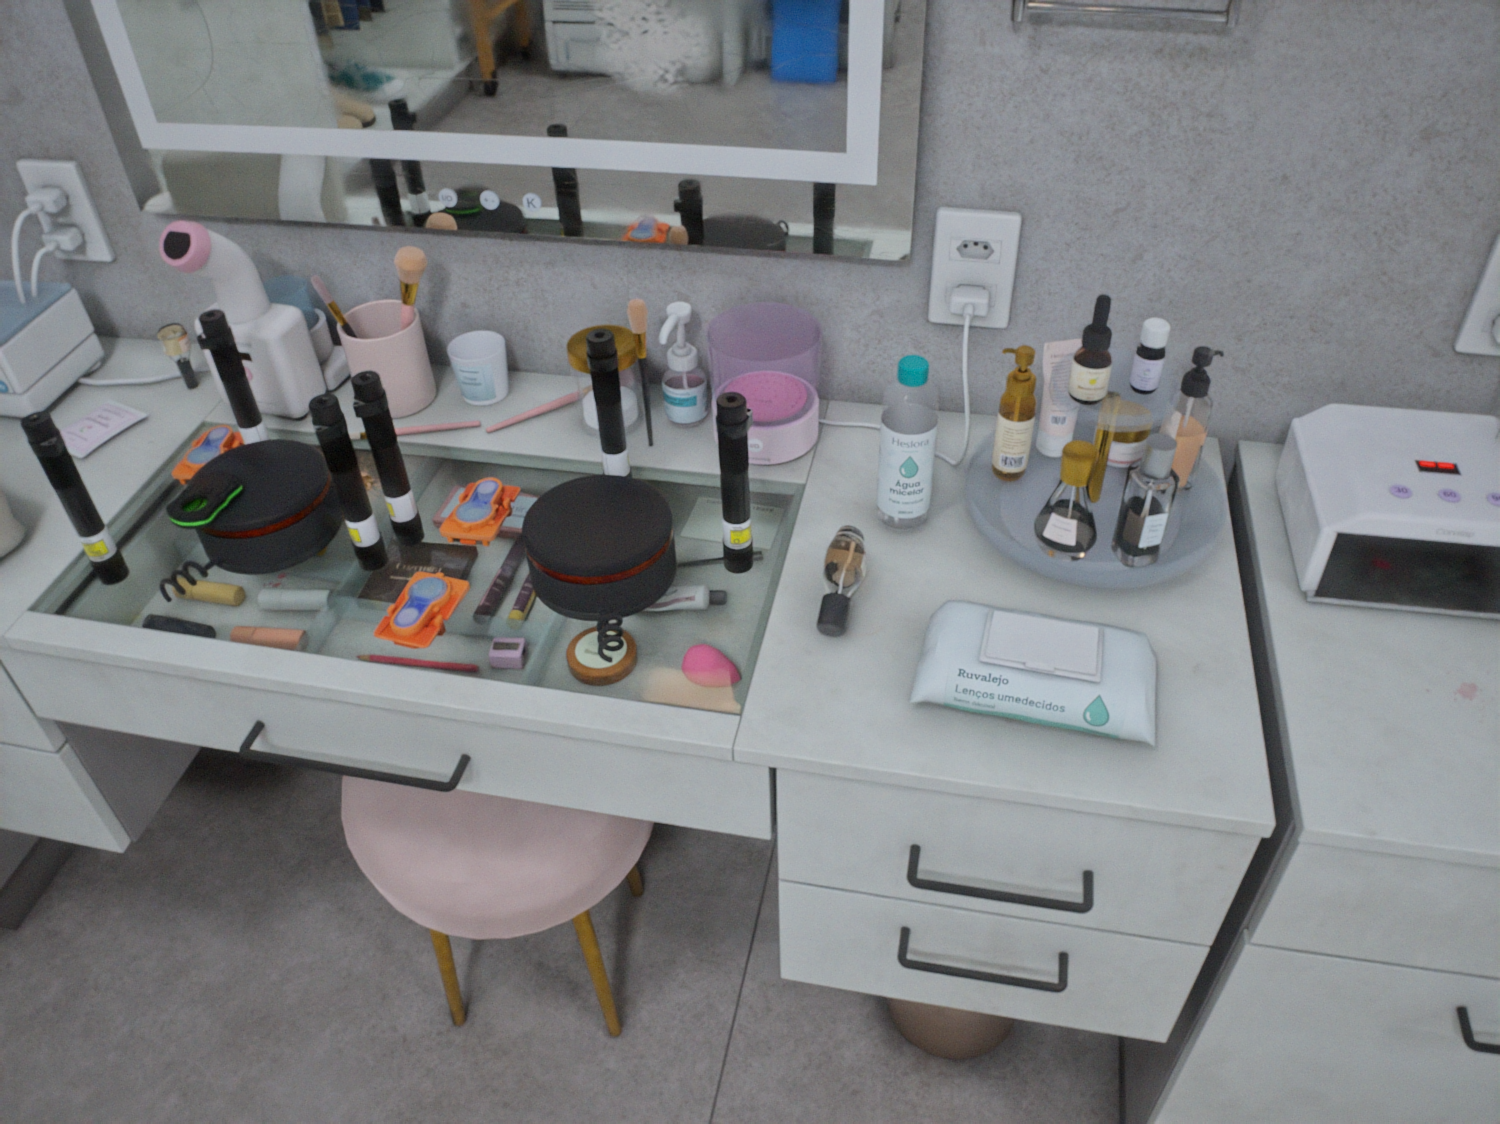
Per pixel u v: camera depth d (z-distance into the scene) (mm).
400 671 986
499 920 1220
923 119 1051
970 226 1100
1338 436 1039
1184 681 952
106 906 1685
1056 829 906
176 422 1279
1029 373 1056
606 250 1208
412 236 1244
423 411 1279
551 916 1248
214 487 1061
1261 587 1042
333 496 1115
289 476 1091
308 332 1243
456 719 973
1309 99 969
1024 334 1173
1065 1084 1456
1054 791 874
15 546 1110
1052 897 967
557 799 1020
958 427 1228
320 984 1587
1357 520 960
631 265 1213
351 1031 1534
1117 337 1153
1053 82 1005
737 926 1641
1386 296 1067
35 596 1069
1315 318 1096
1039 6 936
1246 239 1060
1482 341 1065
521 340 1306
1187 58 969
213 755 1896
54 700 1092
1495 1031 970
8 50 1190
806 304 1202
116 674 1039
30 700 1102
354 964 1609
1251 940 952
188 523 1032
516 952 1618
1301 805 857
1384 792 862
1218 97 984
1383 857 851
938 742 913
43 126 1244
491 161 1126
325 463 1108
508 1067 1494
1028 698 895
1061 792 873
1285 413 1169
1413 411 1059
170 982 1591
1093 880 927
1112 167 1043
